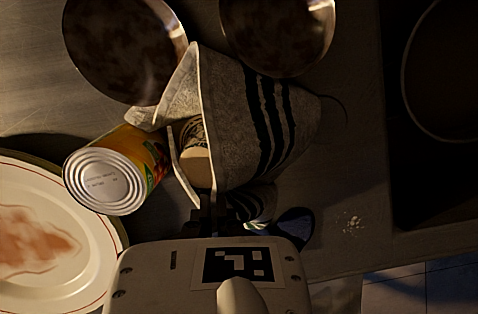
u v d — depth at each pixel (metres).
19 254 0.464
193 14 0.380
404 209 0.625
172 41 0.388
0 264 0.467
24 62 0.380
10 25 0.363
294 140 0.377
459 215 0.583
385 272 1.752
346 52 0.419
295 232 0.521
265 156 0.330
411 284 1.815
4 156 0.388
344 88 0.439
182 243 0.204
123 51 0.387
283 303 0.169
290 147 0.372
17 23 0.363
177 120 0.408
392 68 0.674
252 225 0.484
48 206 0.440
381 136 0.476
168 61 0.397
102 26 0.366
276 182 0.488
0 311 0.486
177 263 0.184
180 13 0.378
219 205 0.260
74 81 0.396
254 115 0.350
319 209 0.518
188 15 0.380
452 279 1.837
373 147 0.483
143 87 0.396
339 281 0.760
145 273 0.175
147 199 0.475
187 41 0.353
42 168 0.400
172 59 0.397
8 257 0.464
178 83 0.363
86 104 0.409
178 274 0.175
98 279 0.485
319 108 0.413
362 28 0.409
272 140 0.344
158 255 0.190
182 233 0.226
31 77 0.388
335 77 0.431
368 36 0.414
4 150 0.402
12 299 0.483
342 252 0.562
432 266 1.775
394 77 0.671
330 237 0.545
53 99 0.401
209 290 0.167
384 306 1.866
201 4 0.377
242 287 0.054
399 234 0.560
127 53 0.388
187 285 0.168
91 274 0.485
